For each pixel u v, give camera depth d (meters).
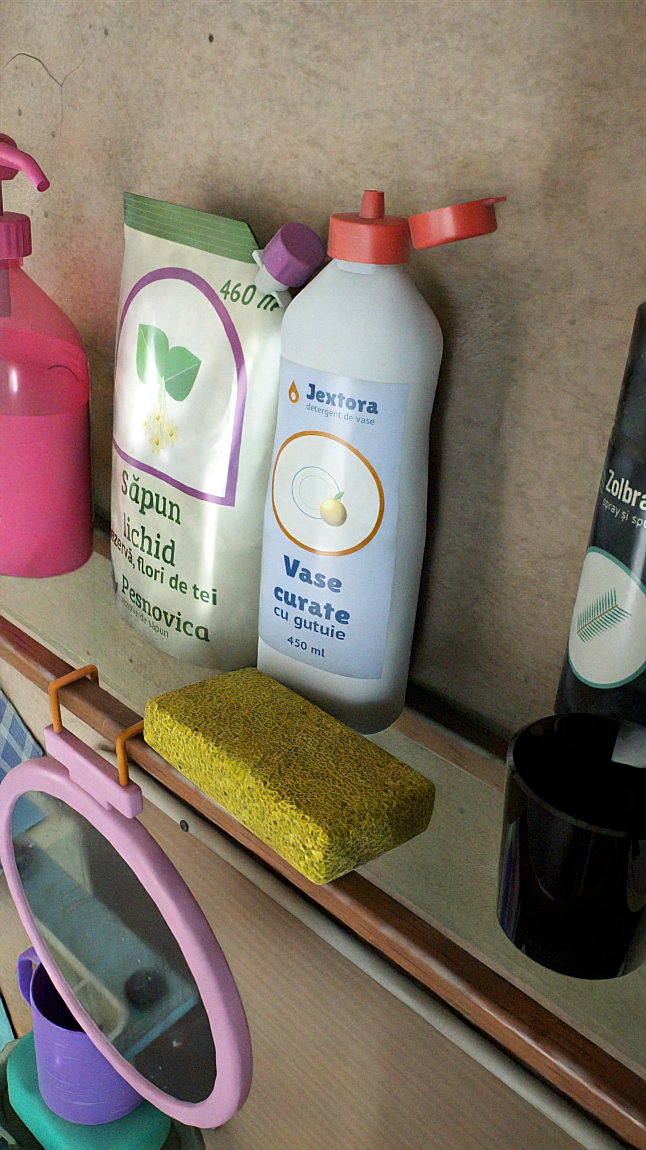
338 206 0.433
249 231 0.404
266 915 0.611
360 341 0.358
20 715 0.790
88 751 0.438
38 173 0.454
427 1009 0.523
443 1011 0.521
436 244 0.338
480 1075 0.514
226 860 0.616
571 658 0.353
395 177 0.408
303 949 0.594
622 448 0.315
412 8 0.381
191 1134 0.724
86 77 0.523
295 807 0.345
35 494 0.506
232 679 0.419
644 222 0.343
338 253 0.357
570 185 0.358
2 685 0.797
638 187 0.341
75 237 0.568
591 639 0.340
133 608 0.489
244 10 0.438
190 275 0.424
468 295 0.400
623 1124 0.282
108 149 0.527
